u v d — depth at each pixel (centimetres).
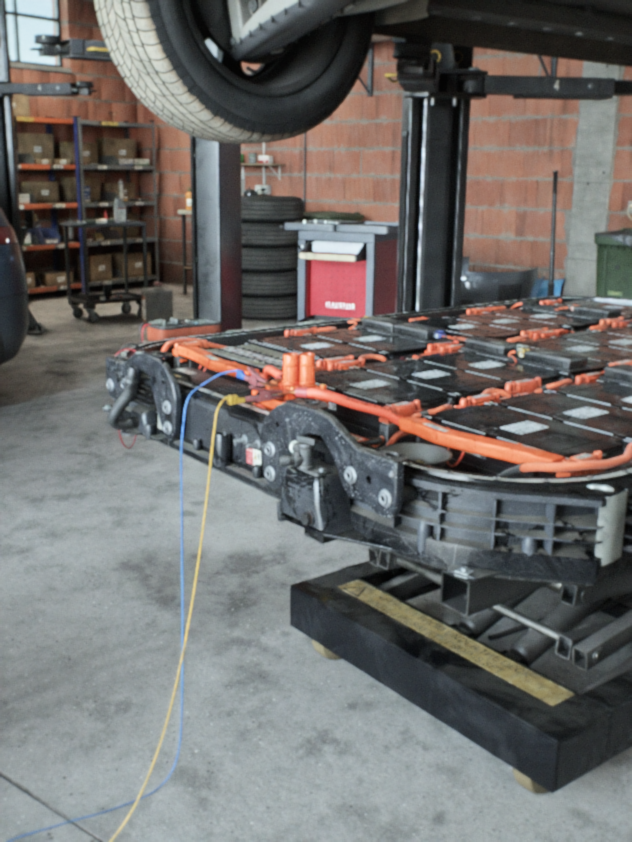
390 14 271.7
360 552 337.5
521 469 150.9
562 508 139.4
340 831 195.6
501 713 203.2
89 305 809.0
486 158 820.1
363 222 558.7
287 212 818.0
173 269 1081.8
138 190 1089.4
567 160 776.8
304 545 343.2
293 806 203.1
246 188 992.1
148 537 348.8
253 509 378.5
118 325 807.7
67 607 293.0
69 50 440.5
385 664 232.9
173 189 1056.8
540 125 785.0
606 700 206.5
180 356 241.4
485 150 819.2
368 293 523.0
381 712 238.5
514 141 801.6
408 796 206.8
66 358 668.0
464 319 290.8
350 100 893.0
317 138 924.4
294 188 953.5
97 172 1038.8
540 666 261.5
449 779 212.7
